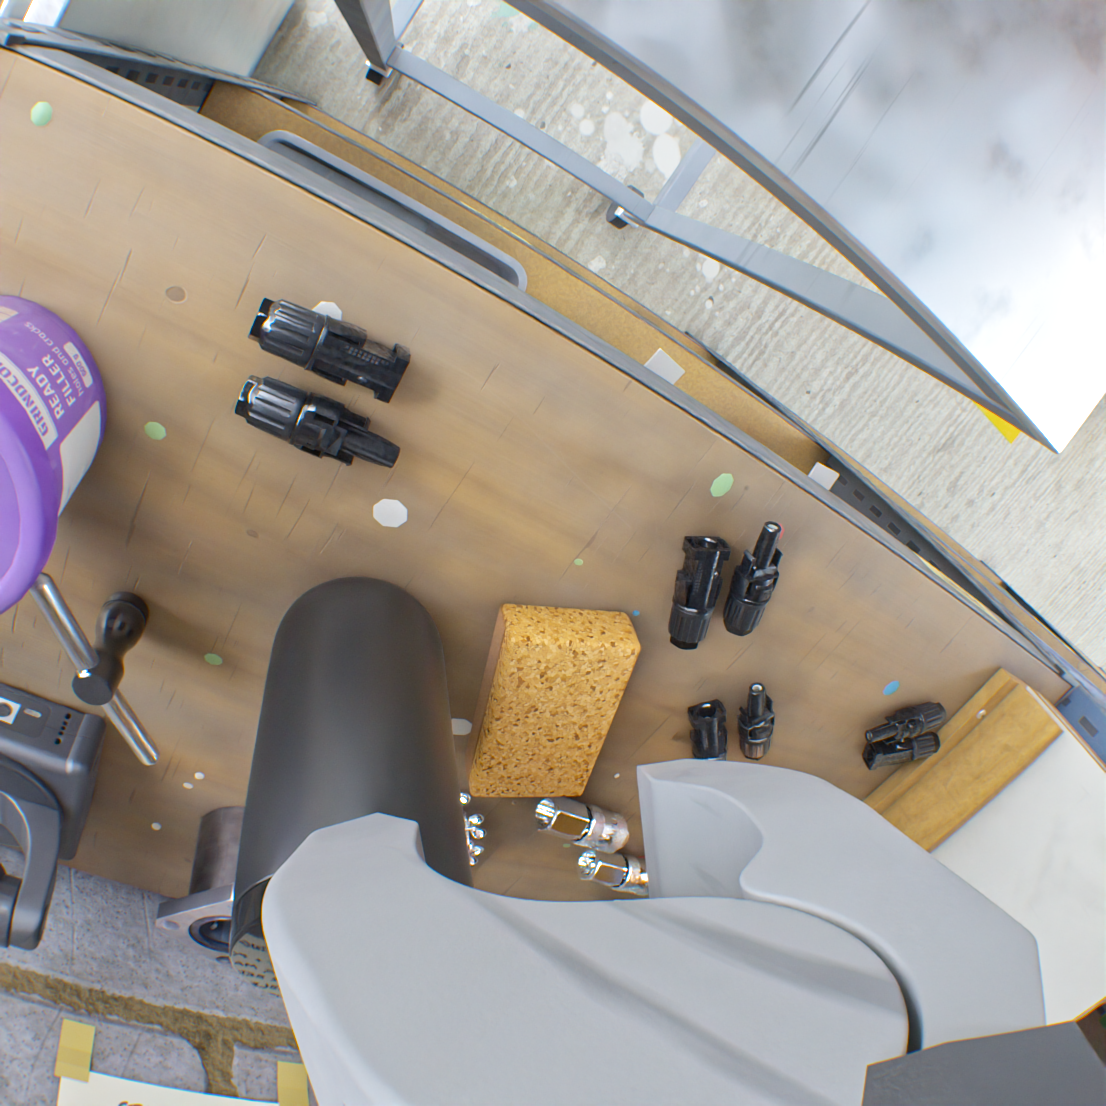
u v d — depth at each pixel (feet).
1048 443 1.090
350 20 1.528
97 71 0.623
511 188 3.355
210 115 1.674
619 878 1.442
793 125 0.729
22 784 0.877
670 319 3.927
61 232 0.646
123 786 1.117
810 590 1.189
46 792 0.900
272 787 0.647
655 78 0.681
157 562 0.900
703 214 3.619
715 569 1.046
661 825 0.420
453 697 1.149
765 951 0.204
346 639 0.815
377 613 0.872
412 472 0.915
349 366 0.764
